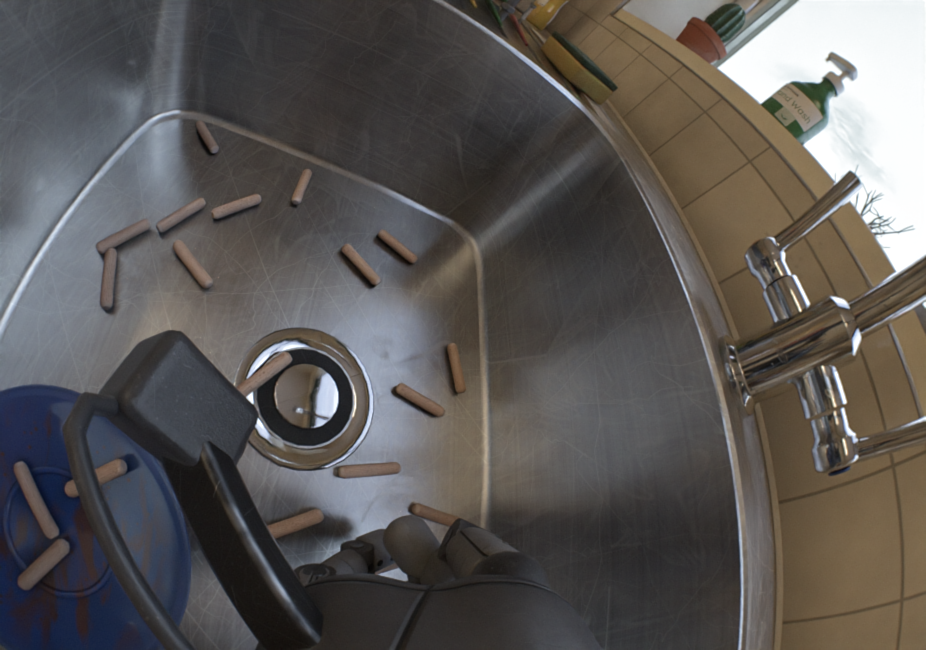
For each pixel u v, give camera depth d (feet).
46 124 0.319
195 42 0.588
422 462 0.701
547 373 0.743
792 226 0.435
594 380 0.633
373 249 0.902
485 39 0.656
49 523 0.239
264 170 0.818
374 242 0.915
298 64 0.695
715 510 0.342
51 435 0.306
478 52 0.684
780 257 0.449
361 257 0.837
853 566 0.215
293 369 0.637
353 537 0.547
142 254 0.553
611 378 0.602
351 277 0.824
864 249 0.422
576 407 0.645
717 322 0.594
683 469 0.416
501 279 1.007
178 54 0.588
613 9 1.535
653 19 1.509
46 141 0.336
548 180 0.925
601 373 0.626
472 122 0.845
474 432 0.810
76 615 0.195
